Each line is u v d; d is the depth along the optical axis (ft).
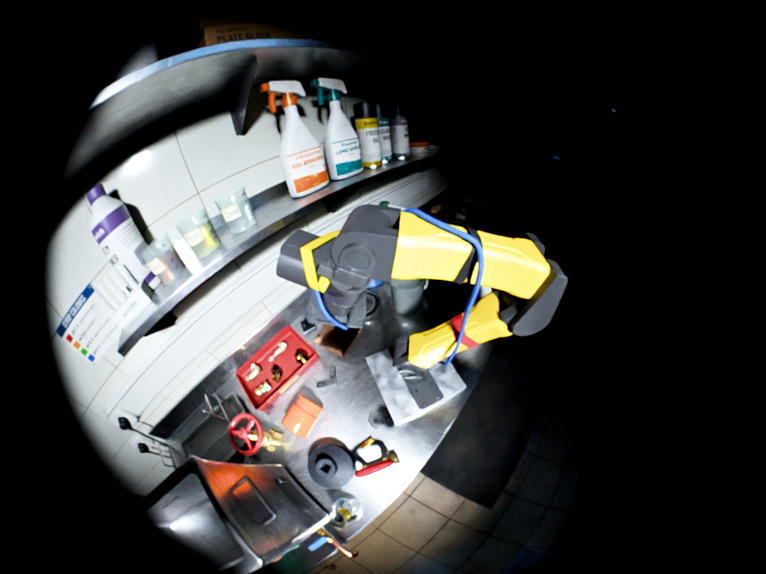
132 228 0.555
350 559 1.218
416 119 2.489
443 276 0.691
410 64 1.087
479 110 3.285
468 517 1.740
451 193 4.462
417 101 2.216
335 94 1.089
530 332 0.776
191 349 1.204
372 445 1.217
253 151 1.196
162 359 0.965
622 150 3.408
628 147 3.189
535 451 2.376
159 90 0.262
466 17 1.864
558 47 2.162
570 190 6.712
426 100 2.132
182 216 0.962
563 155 5.754
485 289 1.585
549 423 2.708
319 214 2.006
